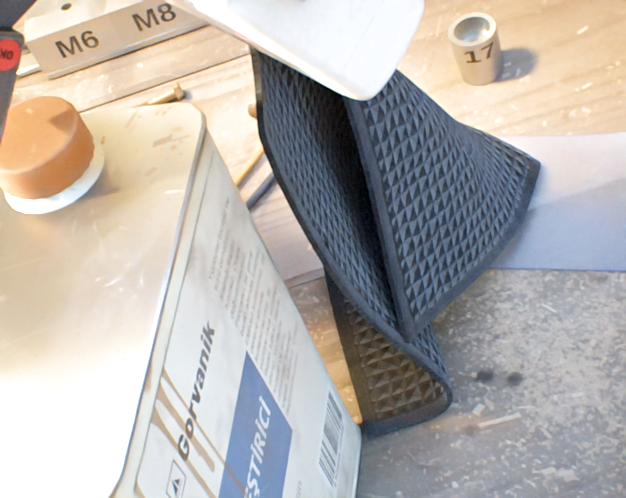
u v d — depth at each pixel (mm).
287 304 493
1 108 377
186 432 393
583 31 702
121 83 783
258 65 446
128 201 410
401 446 573
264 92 446
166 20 784
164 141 422
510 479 549
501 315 602
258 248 466
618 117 657
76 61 795
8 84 375
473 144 597
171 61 782
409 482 561
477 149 601
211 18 375
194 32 794
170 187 408
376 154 501
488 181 592
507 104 684
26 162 405
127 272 391
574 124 663
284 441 479
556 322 591
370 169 499
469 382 584
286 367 487
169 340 386
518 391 574
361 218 550
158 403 375
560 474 544
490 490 548
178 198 404
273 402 470
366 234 548
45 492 349
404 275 529
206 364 411
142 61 790
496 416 569
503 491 546
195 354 403
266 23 331
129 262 393
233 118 737
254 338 455
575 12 712
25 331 387
